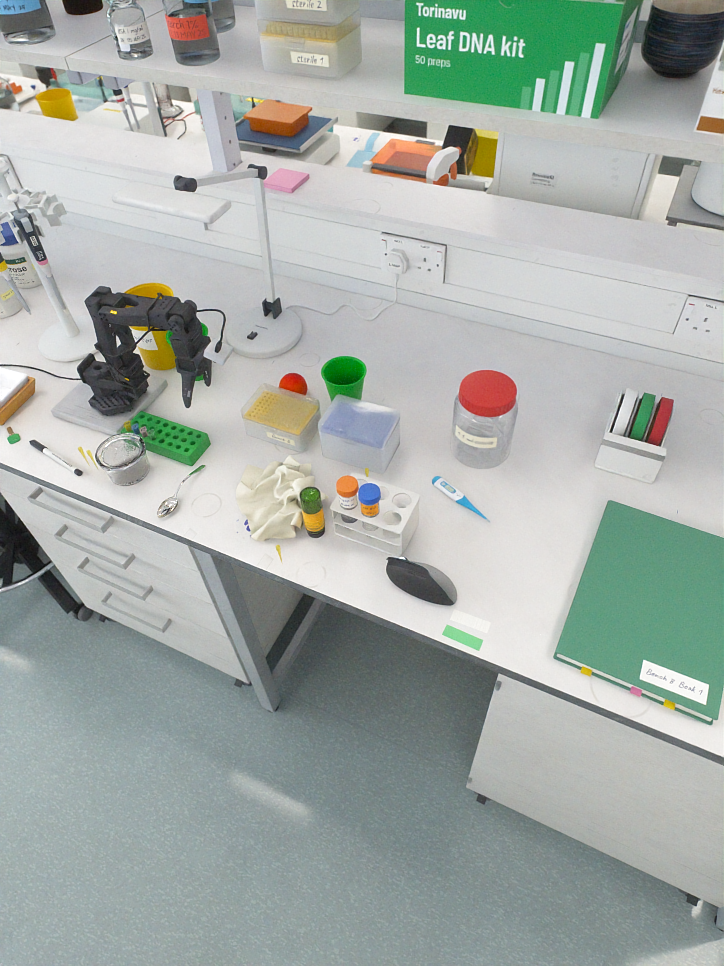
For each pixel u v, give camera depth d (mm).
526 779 1350
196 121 2231
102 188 1650
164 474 1187
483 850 1561
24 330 1493
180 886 1541
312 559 1053
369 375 1338
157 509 1134
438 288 1418
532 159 1410
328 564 1045
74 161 1624
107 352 1154
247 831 1611
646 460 1091
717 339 1214
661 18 818
